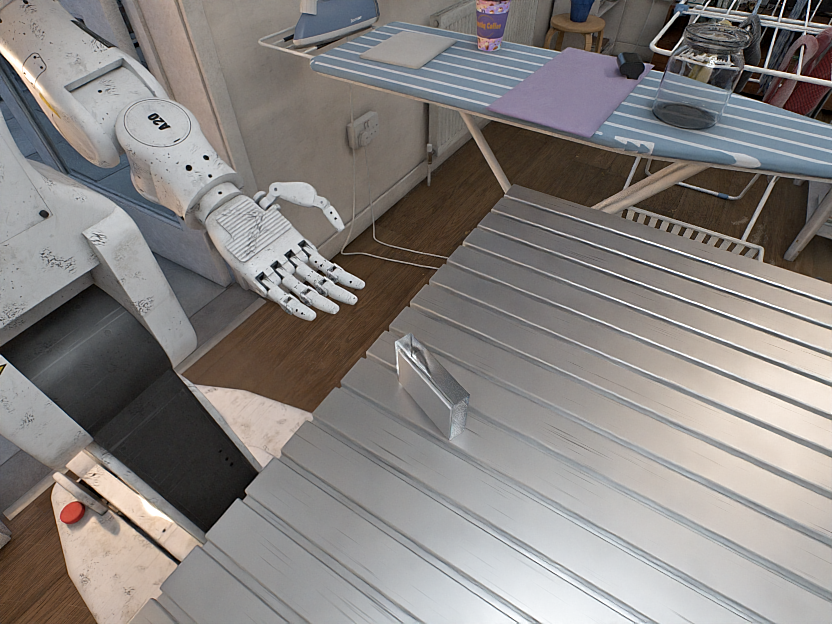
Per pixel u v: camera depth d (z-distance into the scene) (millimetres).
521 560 417
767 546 422
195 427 597
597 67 970
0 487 1275
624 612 399
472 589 412
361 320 1693
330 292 473
